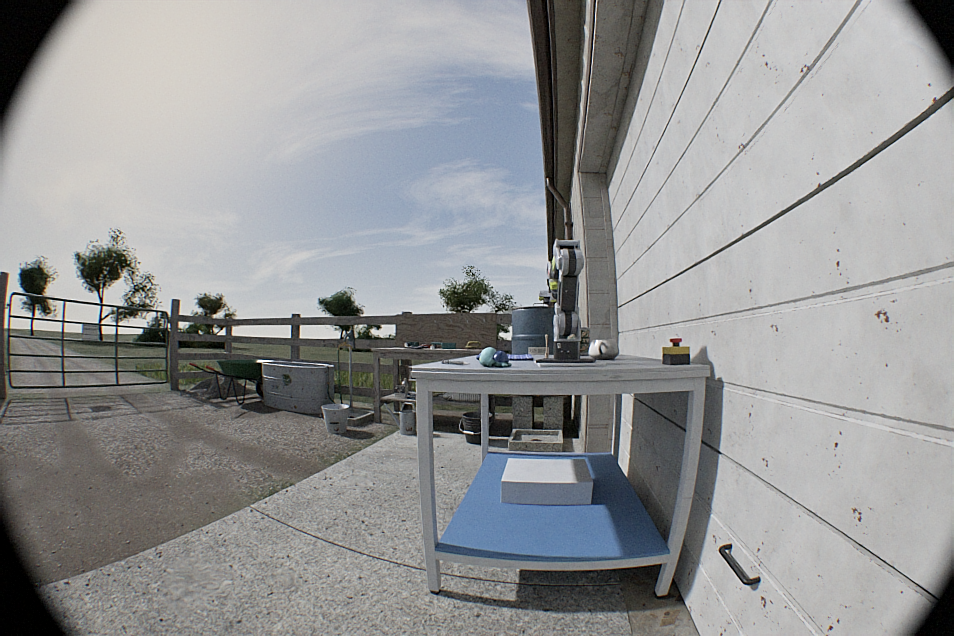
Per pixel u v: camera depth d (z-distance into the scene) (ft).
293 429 8.774
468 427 8.828
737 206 2.024
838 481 0.838
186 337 12.113
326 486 5.296
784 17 0.709
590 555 2.569
